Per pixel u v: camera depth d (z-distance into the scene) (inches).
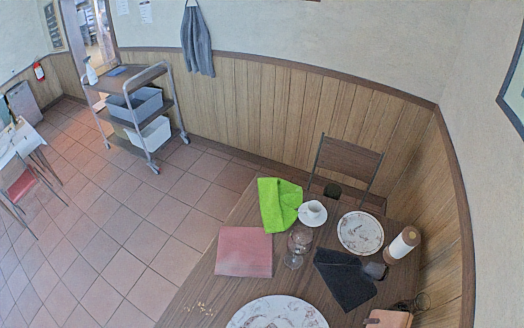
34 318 35.70
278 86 60.94
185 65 69.44
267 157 81.06
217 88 70.46
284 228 33.37
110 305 46.10
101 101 125.13
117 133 86.51
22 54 87.54
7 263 45.11
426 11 31.56
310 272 28.81
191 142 94.03
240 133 79.21
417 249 29.98
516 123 14.00
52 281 46.62
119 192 74.22
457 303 16.68
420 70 40.49
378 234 32.06
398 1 33.37
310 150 70.58
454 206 26.61
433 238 30.20
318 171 74.98
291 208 36.01
